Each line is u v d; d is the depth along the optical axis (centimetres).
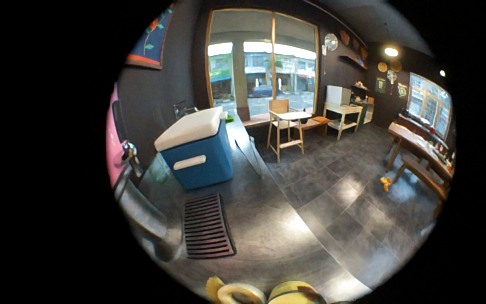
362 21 97.9
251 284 5.4
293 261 10.8
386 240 35.3
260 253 12.3
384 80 230.9
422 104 111.6
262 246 13.8
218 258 9.0
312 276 7.1
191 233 11.0
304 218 87.4
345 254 44.4
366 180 118.2
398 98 203.4
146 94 18.3
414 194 59.0
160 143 14.3
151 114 25.3
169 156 16.7
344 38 156.6
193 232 12.4
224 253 9.8
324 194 111.0
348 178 127.8
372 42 184.2
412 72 100.2
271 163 164.4
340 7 79.2
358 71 248.8
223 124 36.2
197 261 6.3
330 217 84.2
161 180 22.6
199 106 117.9
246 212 20.7
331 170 145.4
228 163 28.1
